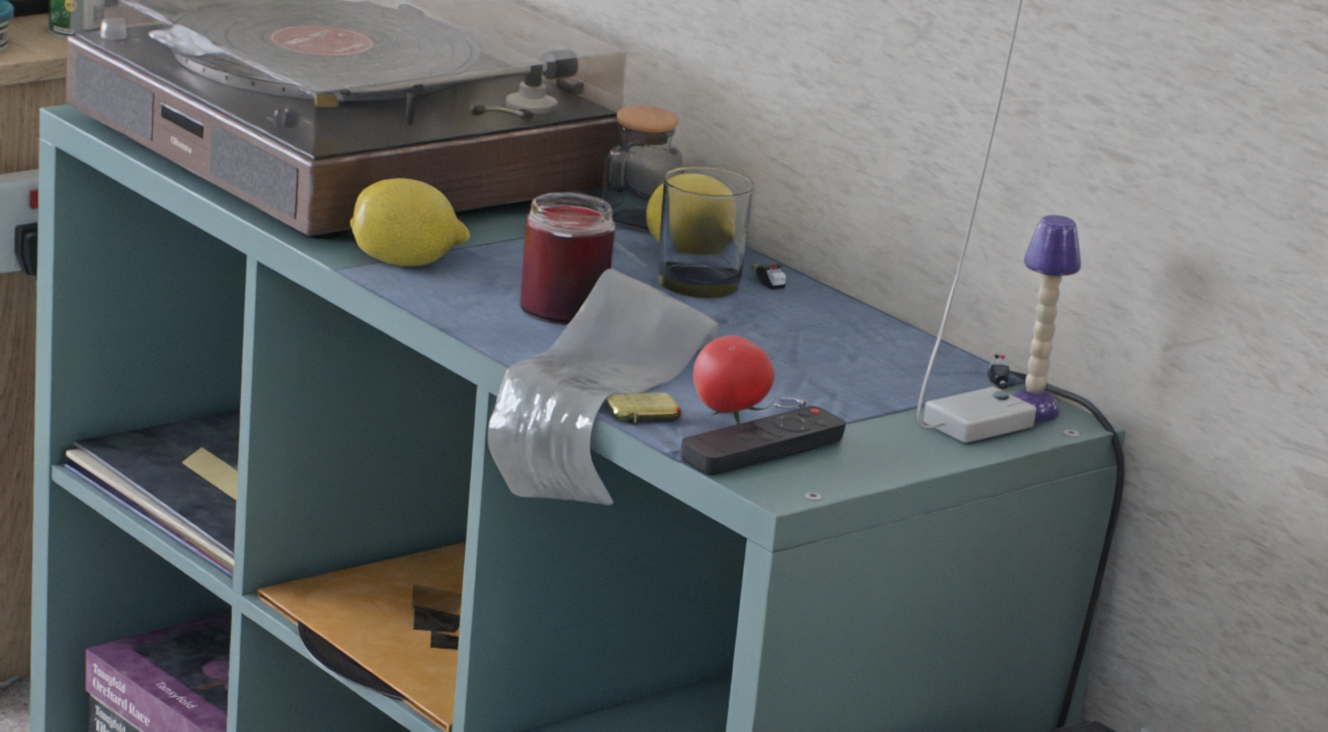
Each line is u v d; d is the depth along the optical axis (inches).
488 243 119.69
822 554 101.83
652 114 121.73
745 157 122.36
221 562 126.82
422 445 127.93
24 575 148.14
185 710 132.46
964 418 106.53
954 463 105.02
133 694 134.50
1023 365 113.37
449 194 120.24
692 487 102.72
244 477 123.22
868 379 110.90
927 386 110.82
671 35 124.26
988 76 112.00
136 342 134.83
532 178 122.44
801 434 104.21
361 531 127.58
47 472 134.53
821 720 104.67
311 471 124.92
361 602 124.70
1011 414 107.39
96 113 126.47
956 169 114.03
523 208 123.71
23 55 138.85
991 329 114.22
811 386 109.83
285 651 127.38
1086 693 114.07
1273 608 106.79
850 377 110.91
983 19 111.67
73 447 134.76
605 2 126.87
